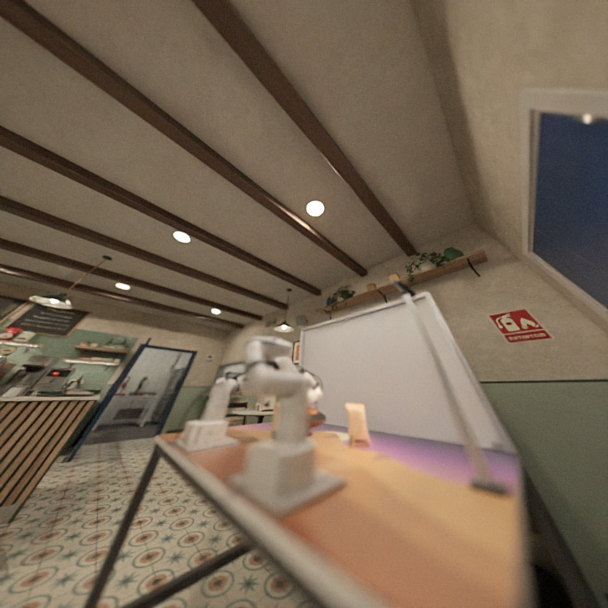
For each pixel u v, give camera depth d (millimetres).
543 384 1064
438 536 255
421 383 917
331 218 1827
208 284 2996
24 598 757
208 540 1062
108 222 1905
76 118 1174
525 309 1270
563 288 1115
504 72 624
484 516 299
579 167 591
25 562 913
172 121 1141
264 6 824
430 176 1462
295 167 1415
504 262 1494
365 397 1068
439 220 1832
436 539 250
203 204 1707
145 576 852
